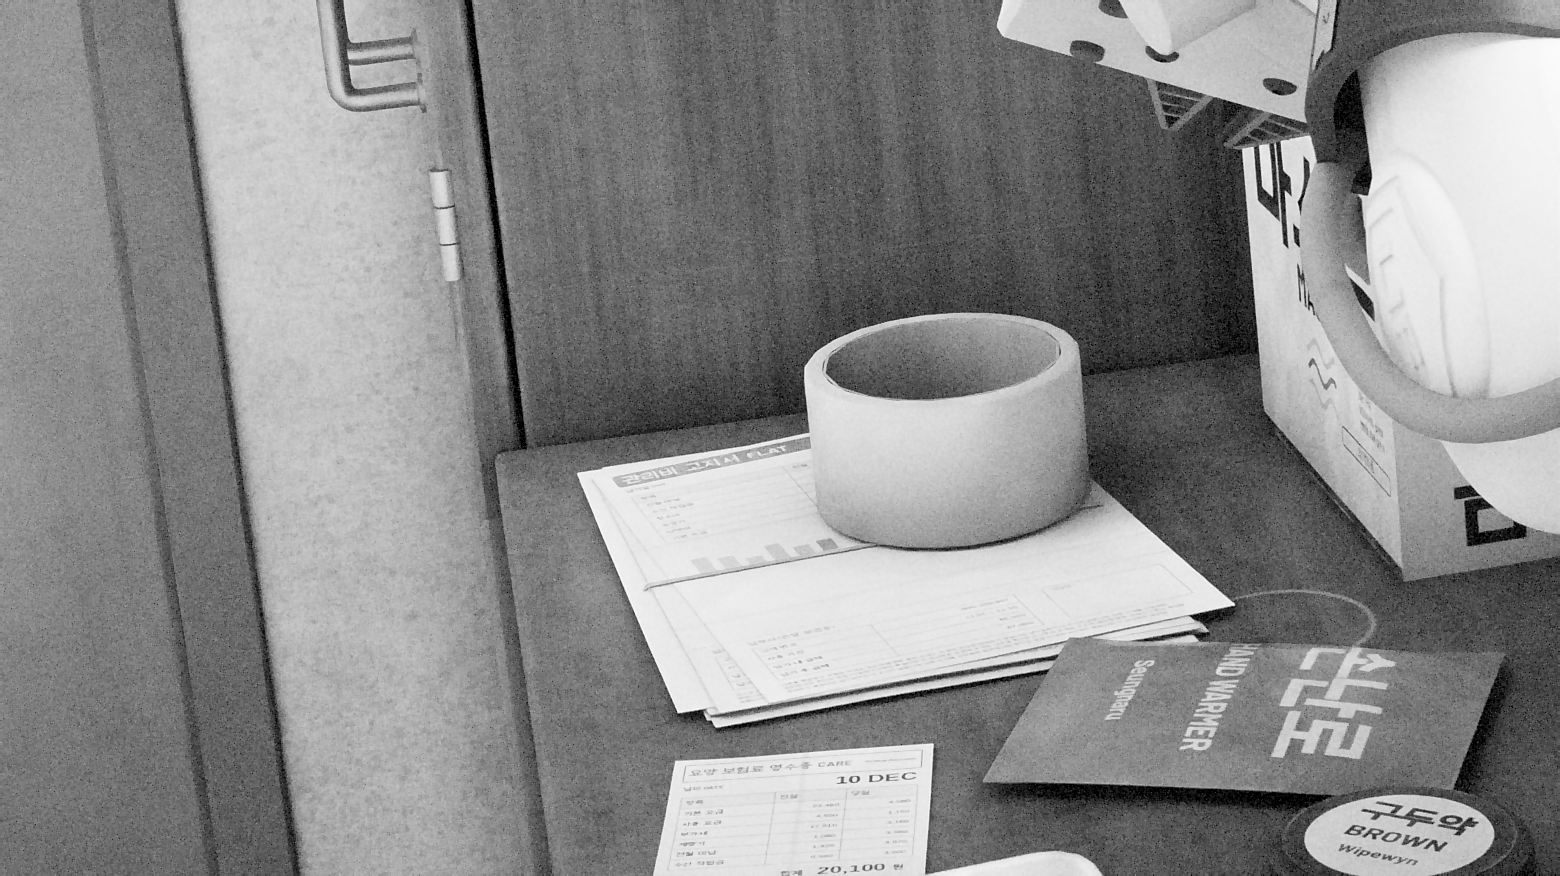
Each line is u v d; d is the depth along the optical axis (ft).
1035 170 5.090
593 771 4.248
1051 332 4.785
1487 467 1.933
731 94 5.038
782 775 4.184
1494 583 4.441
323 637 7.407
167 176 7.154
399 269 7.247
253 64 7.137
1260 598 4.469
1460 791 3.846
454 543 7.381
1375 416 4.486
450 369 7.300
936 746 4.217
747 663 4.424
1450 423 1.895
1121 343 5.154
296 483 7.331
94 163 7.696
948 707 4.299
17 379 7.789
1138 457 4.877
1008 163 5.085
